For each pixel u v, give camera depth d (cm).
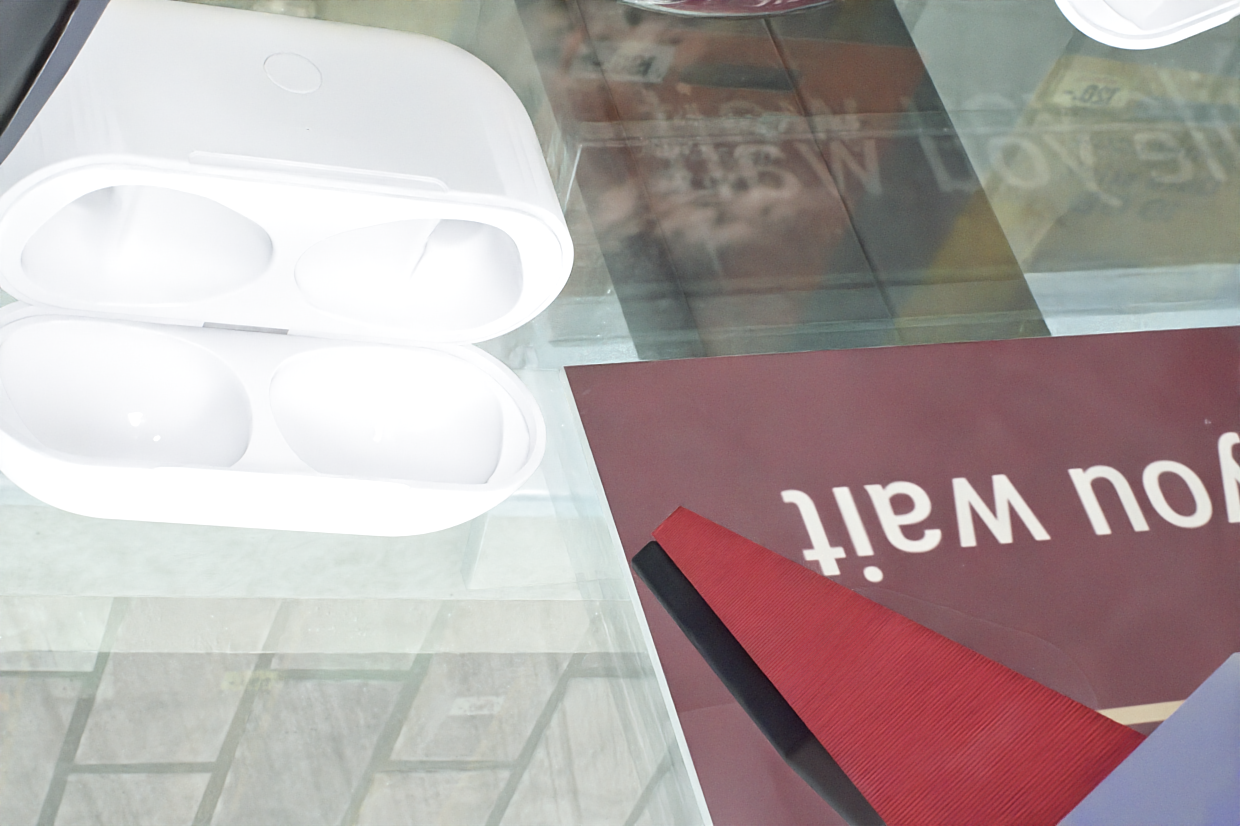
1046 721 10.9
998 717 11.2
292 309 29.5
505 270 30.5
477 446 30.6
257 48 29.2
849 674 12.6
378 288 30.3
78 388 29.4
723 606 14.3
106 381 29.5
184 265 29.2
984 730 11.2
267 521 29.0
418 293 30.5
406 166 28.8
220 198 28.0
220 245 29.2
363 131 29.0
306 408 30.4
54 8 16.7
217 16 29.4
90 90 27.8
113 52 28.3
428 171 28.9
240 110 28.4
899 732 11.8
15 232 27.7
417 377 30.8
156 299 29.0
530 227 29.4
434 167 29.0
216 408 29.7
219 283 29.2
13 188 27.3
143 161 27.5
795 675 13.0
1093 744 10.5
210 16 29.3
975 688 11.5
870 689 12.3
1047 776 10.5
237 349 29.6
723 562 14.8
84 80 27.9
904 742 11.6
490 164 29.4
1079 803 10.2
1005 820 10.5
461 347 30.7
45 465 27.6
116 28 28.6
